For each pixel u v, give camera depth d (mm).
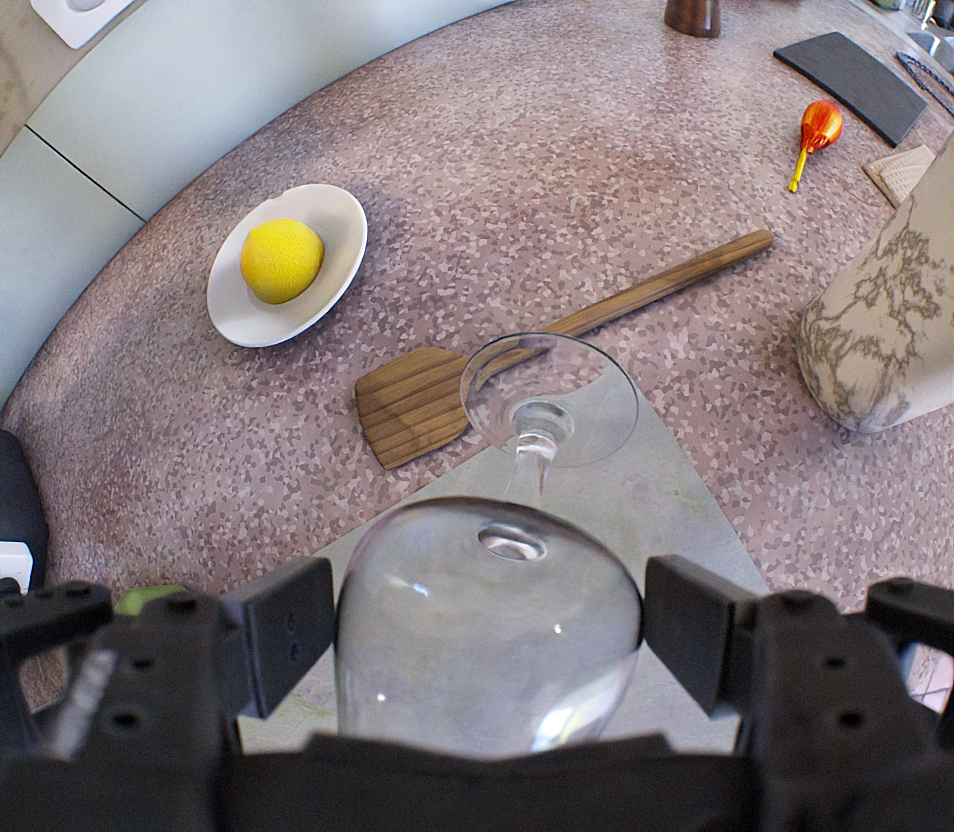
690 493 180
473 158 253
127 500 246
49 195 224
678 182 220
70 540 253
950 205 61
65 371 303
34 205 218
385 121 281
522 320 217
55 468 277
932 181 69
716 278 202
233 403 243
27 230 229
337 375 231
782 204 204
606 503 187
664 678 161
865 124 204
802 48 226
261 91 285
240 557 217
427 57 298
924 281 85
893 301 104
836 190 198
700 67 243
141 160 268
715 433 185
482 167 249
